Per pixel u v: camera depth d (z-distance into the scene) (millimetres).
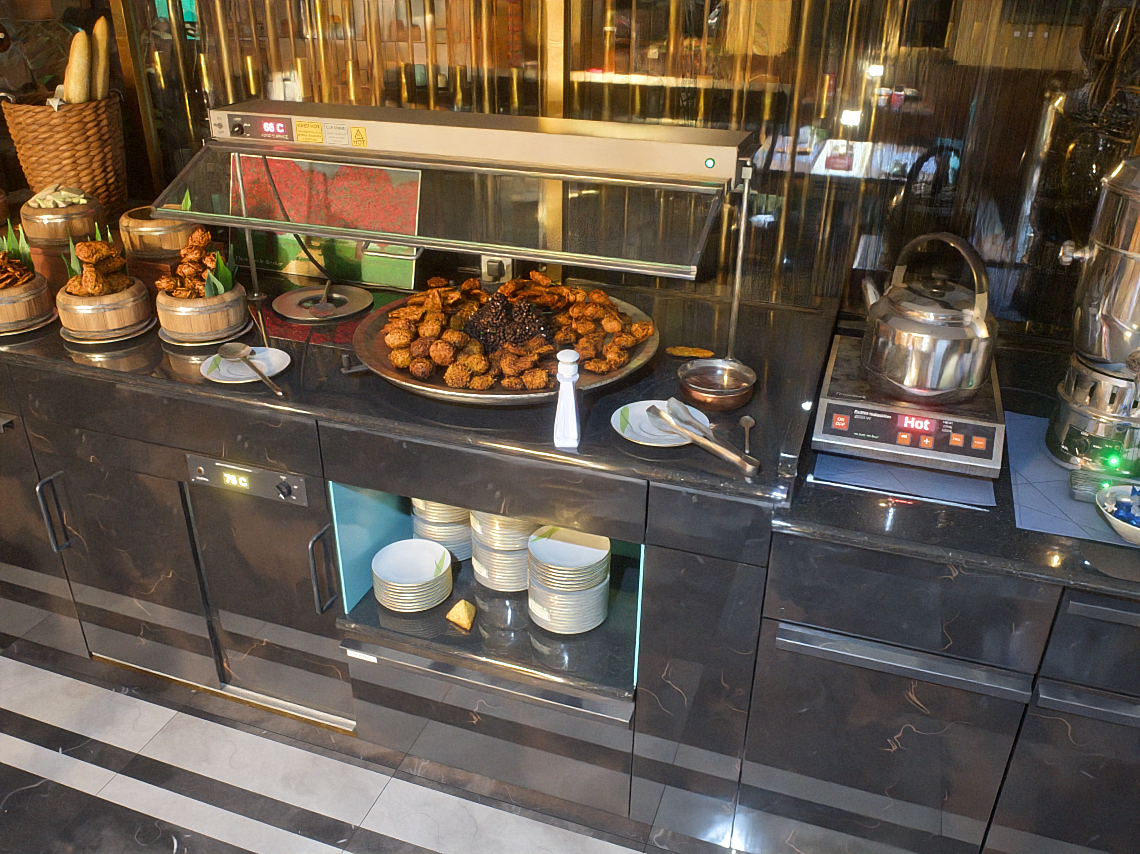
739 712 1764
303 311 2189
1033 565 1423
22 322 2034
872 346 1702
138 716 2320
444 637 1950
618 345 1836
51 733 2265
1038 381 2029
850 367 1821
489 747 2040
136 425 1978
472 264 2530
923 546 1469
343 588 1985
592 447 1617
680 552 1653
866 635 1599
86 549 2219
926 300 1639
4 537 2311
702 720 1803
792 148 2368
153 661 2321
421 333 1803
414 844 1999
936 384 1643
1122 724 1509
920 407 1665
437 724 2065
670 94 2318
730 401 1722
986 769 1634
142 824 2034
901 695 1627
